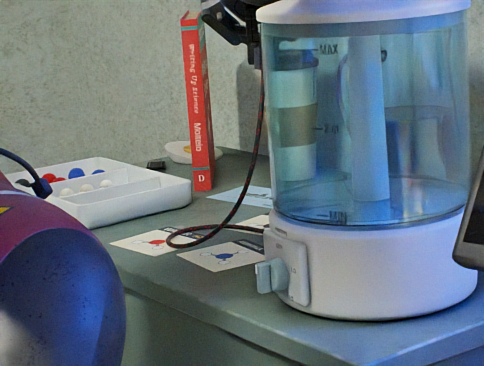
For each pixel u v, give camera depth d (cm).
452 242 94.2
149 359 117.1
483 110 132.9
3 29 208.3
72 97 218.6
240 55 171.8
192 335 108.7
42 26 212.8
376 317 93.6
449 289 94.9
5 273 59.5
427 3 89.3
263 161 162.6
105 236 128.1
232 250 118.7
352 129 98.7
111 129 211.0
